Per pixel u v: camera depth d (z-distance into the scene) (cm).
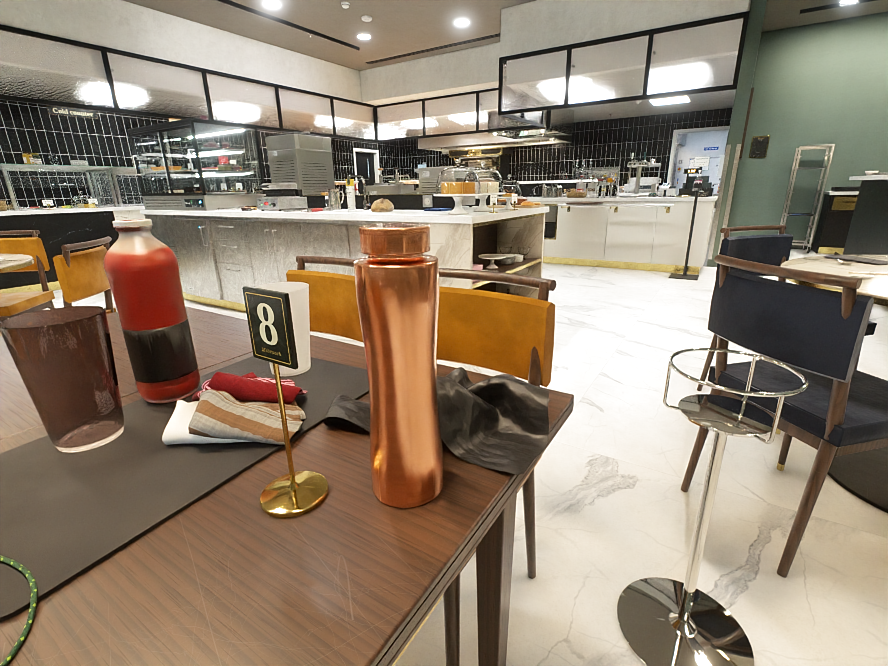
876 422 109.1
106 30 509.6
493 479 47.0
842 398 105.9
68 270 190.6
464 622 110.6
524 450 51.1
